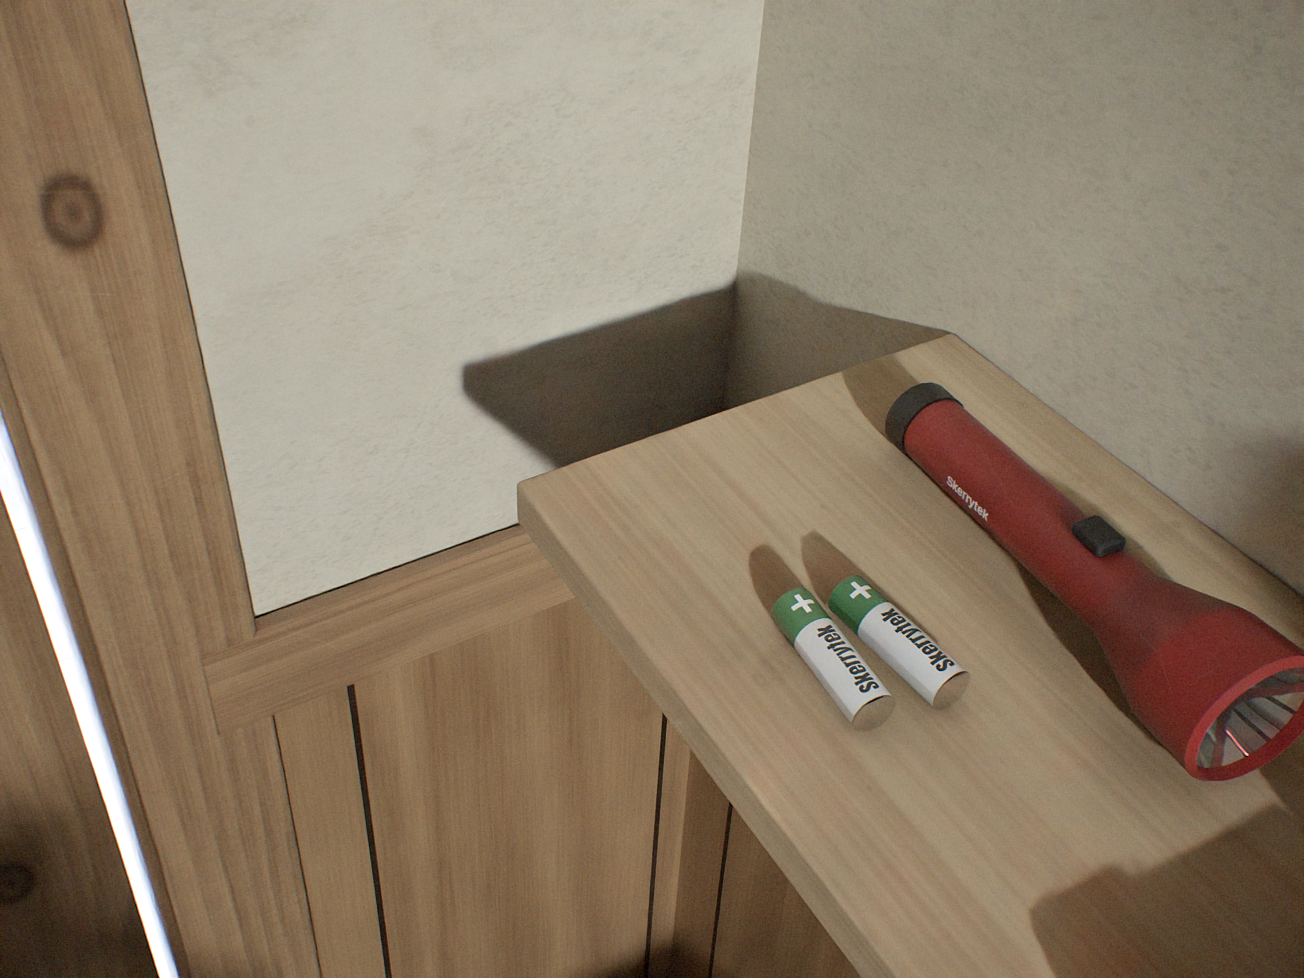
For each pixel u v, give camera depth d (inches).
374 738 30.70
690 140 25.40
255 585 26.36
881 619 17.01
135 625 24.82
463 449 27.00
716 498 19.41
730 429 20.58
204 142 20.84
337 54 21.08
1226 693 14.90
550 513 19.09
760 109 25.52
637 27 23.45
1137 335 19.35
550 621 31.42
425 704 30.90
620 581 18.13
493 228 24.32
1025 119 19.94
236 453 24.37
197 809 28.39
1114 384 19.98
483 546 28.33
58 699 27.74
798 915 34.79
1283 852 15.37
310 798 30.78
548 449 28.18
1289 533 18.21
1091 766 16.13
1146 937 14.54
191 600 25.12
